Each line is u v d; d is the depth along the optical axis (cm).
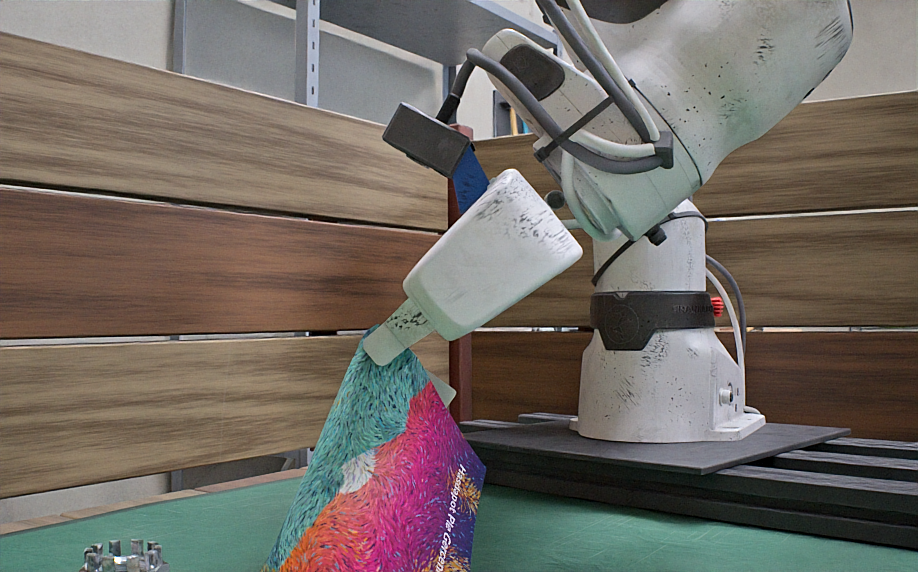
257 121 97.1
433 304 40.7
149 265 85.0
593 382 90.9
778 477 69.2
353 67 285.3
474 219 40.7
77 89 78.6
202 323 90.2
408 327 48.8
